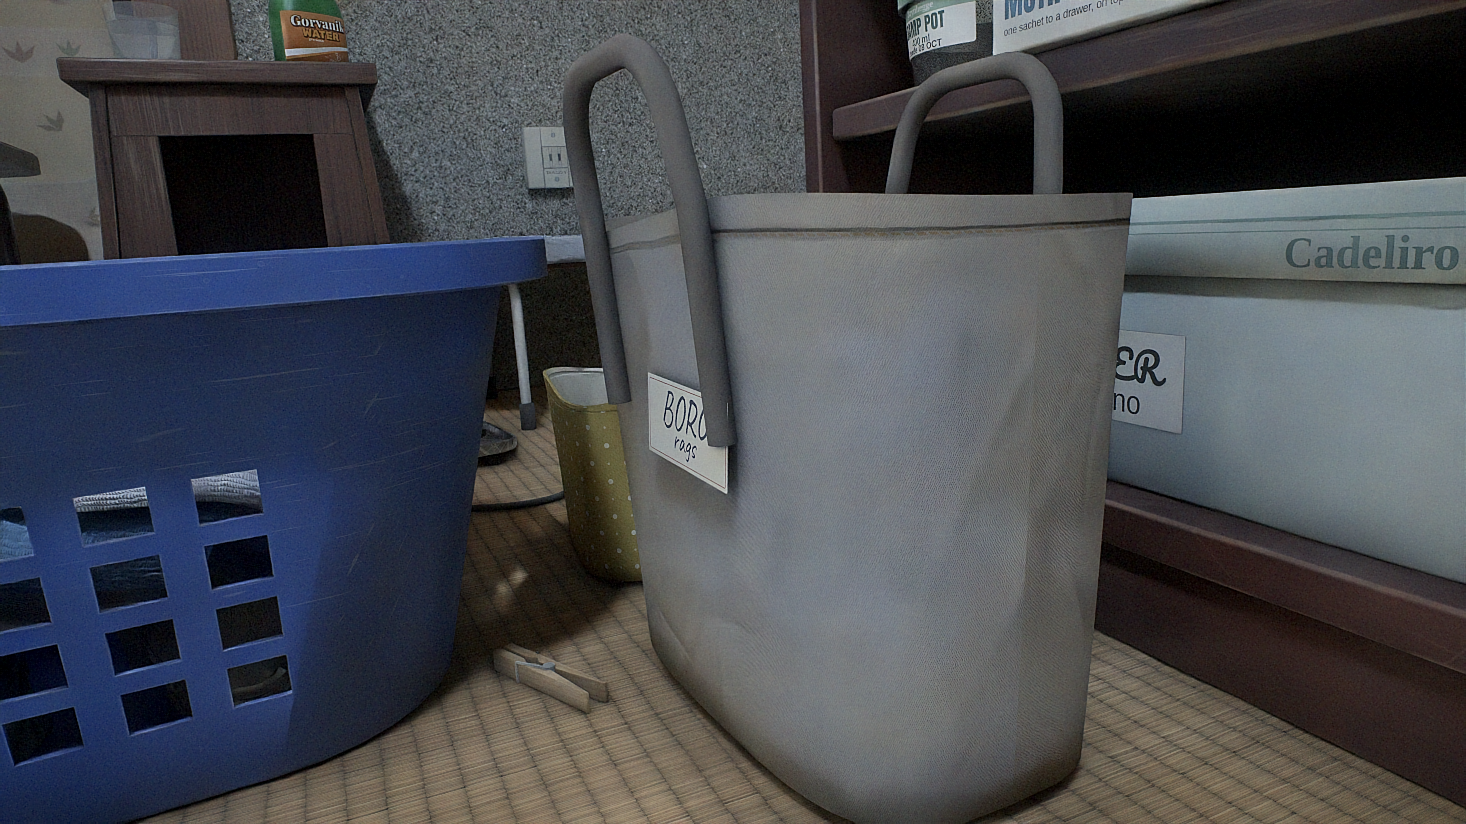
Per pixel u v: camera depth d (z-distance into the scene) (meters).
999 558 0.288
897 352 0.263
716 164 1.393
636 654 0.461
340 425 0.335
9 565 0.296
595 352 1.360
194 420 0.309
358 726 0.383
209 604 0.331
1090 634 0.324
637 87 1.325
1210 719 0.374
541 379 1.332
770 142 1.424
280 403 0.321
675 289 0.333
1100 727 0.372
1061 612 0.307
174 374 0.302
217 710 0.345
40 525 0.297
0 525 0.334
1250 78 0.421
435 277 0.321
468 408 0.389
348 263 0.302
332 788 0.361
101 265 0.269
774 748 0.336
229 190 1.089
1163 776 0.338
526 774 0.363
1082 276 0.281
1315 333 0.353
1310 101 0.540
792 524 0.297
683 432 0.340
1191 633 0.403
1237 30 0.350
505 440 0.860
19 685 0.408
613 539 0.539
